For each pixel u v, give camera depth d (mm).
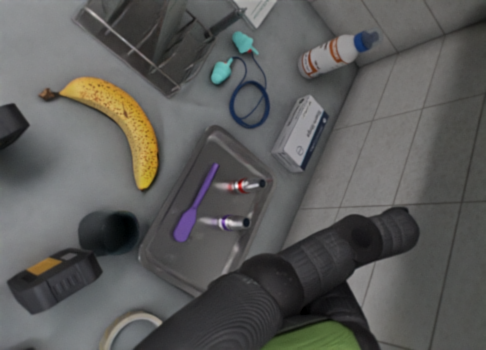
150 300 561
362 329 111
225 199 655
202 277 614
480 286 442
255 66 729
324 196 726
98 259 524
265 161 720
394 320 488
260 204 687
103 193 536
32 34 503
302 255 122
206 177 628
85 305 508
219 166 655
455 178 551
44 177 494
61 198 504
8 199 468
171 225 591
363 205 643
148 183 555
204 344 95
